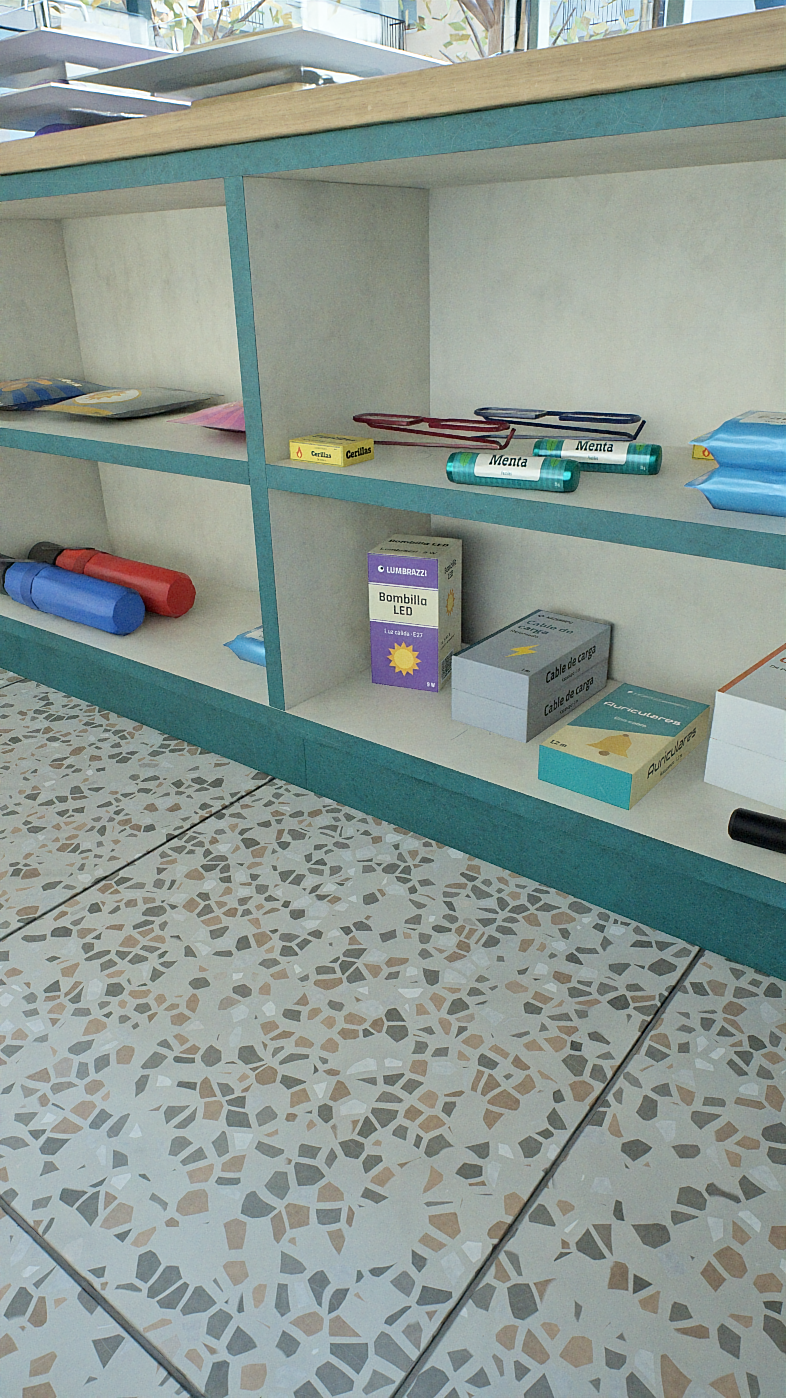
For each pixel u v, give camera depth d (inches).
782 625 27.59
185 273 37.40
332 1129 19.89
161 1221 18.07
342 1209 18.20
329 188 26.26
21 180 29.00
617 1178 18.65
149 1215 18.19
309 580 29.61
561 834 26.36
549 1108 20.23
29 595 38.55
